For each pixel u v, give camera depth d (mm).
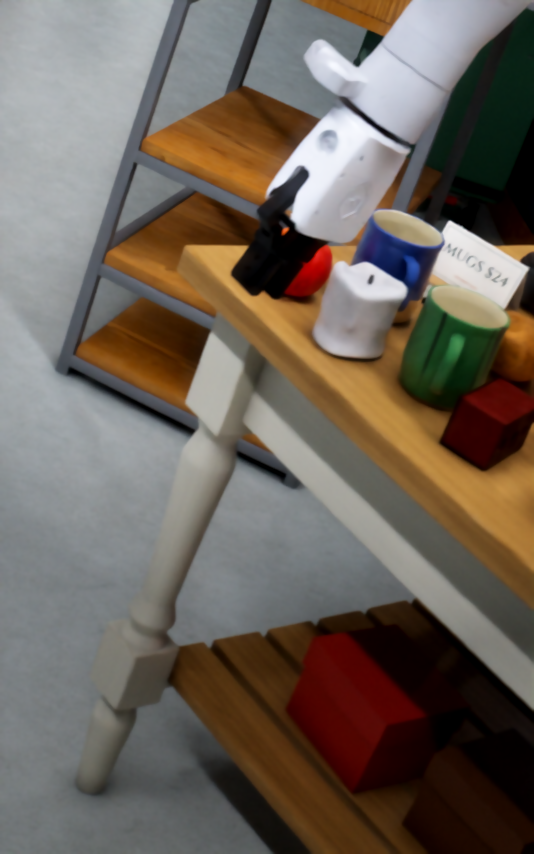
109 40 4558
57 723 1797
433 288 1405
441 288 1417
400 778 1603
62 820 1635
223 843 1694
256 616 2177
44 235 3150
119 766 1763
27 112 3768
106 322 2892
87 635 1991
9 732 1747
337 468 1433
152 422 2606
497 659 1266
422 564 1341
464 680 1838
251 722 1623
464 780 1478
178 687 1653
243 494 2491
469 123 2877
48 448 2404
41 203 3294
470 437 1303
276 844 1724
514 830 1423
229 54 4870
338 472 1432
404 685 1607
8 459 2329
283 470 2561
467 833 1467
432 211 2923
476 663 1893
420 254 1500
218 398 1533
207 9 5280
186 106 4250
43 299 2883
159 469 2470
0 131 3588
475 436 1301
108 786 1721
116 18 4795
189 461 1564
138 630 1622
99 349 2651
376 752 1549
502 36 2835
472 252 1682
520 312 1677
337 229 1269
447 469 1281
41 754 1731
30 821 1614
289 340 1412
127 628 1634
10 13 4455
